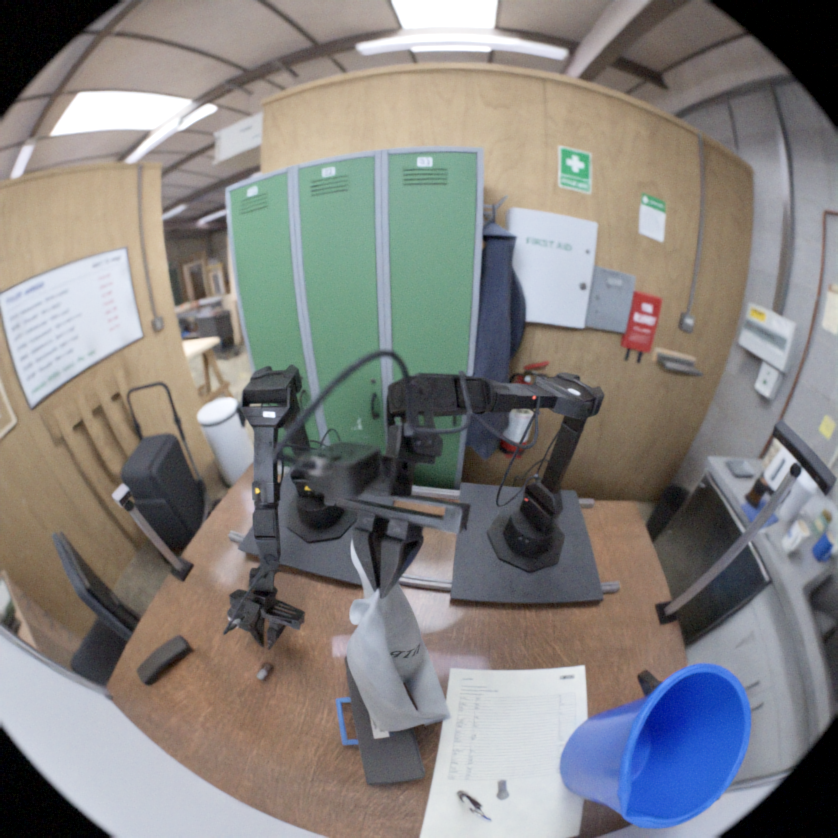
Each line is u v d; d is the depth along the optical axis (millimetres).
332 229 776
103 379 1047
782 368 601
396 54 1196
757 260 661
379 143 893
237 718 307
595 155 757
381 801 205
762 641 271
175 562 556
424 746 313
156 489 1066
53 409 711
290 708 357
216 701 325
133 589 1059
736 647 371
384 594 265
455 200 686
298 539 700
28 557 437
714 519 704
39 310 528
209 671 380
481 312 904
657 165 677
